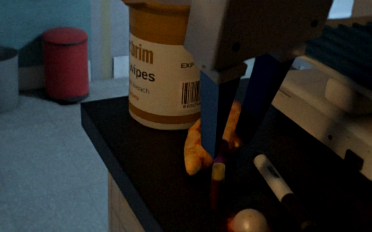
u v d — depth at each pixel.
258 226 0.432
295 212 0.485
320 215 0.508
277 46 0.378
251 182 0.554
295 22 0.374
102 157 0.640
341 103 0.601
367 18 0.750
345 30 0.718
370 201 0.535
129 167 0.565
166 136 0.635
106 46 2.967
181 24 0.580
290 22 0.369
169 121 0.639
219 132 0.418
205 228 0.478
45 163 2.174
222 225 0.484
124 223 0.740
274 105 0.705
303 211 0.483
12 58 2.483
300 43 0.409
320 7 0.383
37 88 2.868
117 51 3.014
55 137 2.382
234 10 0.319
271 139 0.646
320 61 0.604
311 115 0.626
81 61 2.665
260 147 0.625
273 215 0.503
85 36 2.655
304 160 0.603
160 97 0.624
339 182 0.565
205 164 0.552
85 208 1.911
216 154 0.440
